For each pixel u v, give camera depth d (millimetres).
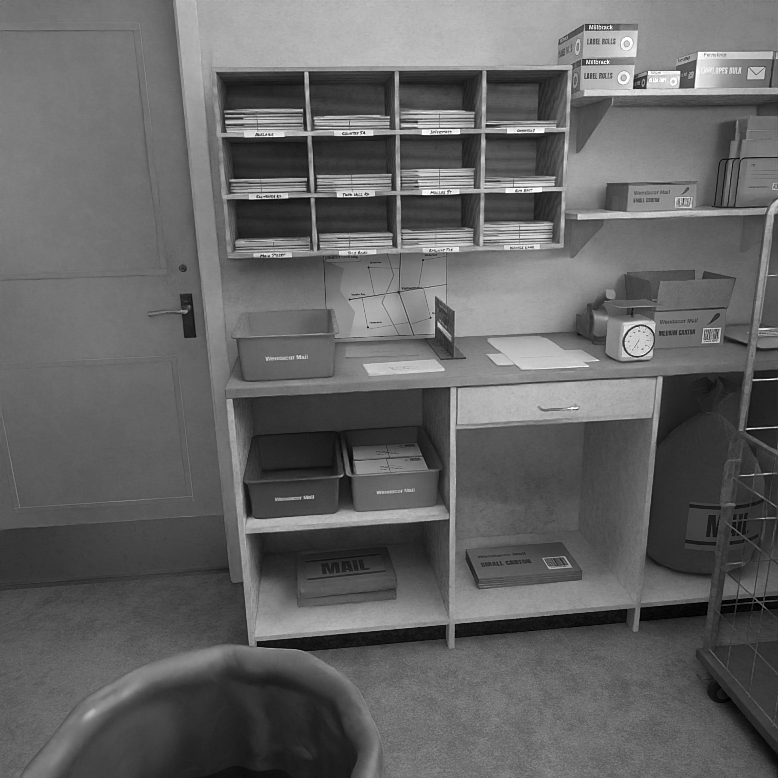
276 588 2337
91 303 2320
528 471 2591
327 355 1900
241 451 2014
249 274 2270
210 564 2642
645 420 2079
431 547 2428
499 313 2403
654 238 2388
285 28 2076
